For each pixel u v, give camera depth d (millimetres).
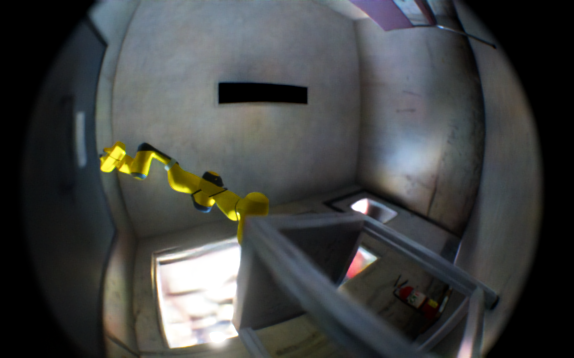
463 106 1190
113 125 1200
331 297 193
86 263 111
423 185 2166
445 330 183
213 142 1913
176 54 1298
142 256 1465
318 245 490
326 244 509
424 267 326
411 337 653
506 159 262
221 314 5760
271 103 2042
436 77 1412
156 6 725
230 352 750
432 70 1413
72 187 99
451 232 1648
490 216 459
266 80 1948
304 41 1948
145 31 895
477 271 355
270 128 2205
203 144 1862
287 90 2068
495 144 493
